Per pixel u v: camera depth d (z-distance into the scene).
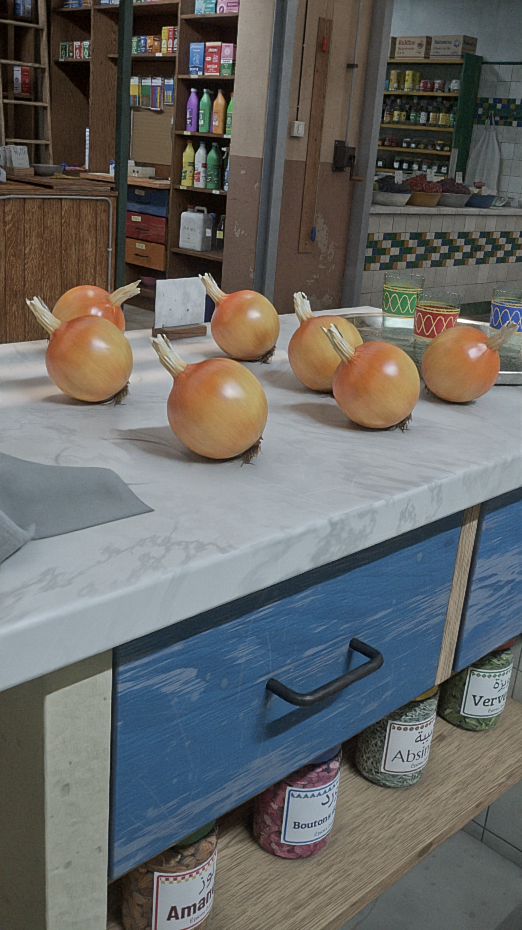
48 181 4.219
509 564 0.944
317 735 0.773
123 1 4.139
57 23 6.397
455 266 6.783
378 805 1.120
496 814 1.431
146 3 5.644
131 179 5.982
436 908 1.327
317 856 1.031
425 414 0.906
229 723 0.678
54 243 4.257
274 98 4.932
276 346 1.151
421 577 0.819
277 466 0.726
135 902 0.882
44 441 0.739
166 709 0.622
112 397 0.875
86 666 0.553
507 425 0.892
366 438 0.815
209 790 0.685
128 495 0.629
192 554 0.562
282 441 0.788
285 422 0.842
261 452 0.756
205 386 0.689
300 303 0.963
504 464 0.800
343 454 0.768
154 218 5.942
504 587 0.952
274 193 5.016
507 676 1.262
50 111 6.581
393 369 0.803
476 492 0.778
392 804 1.124
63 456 0.709
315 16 4.971
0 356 0.992
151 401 0.872
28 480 0.573
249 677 0.679
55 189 4.192
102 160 6.422
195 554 0.562
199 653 0.629
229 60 5.299
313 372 0.921
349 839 1.061
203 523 0.608
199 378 0.693
